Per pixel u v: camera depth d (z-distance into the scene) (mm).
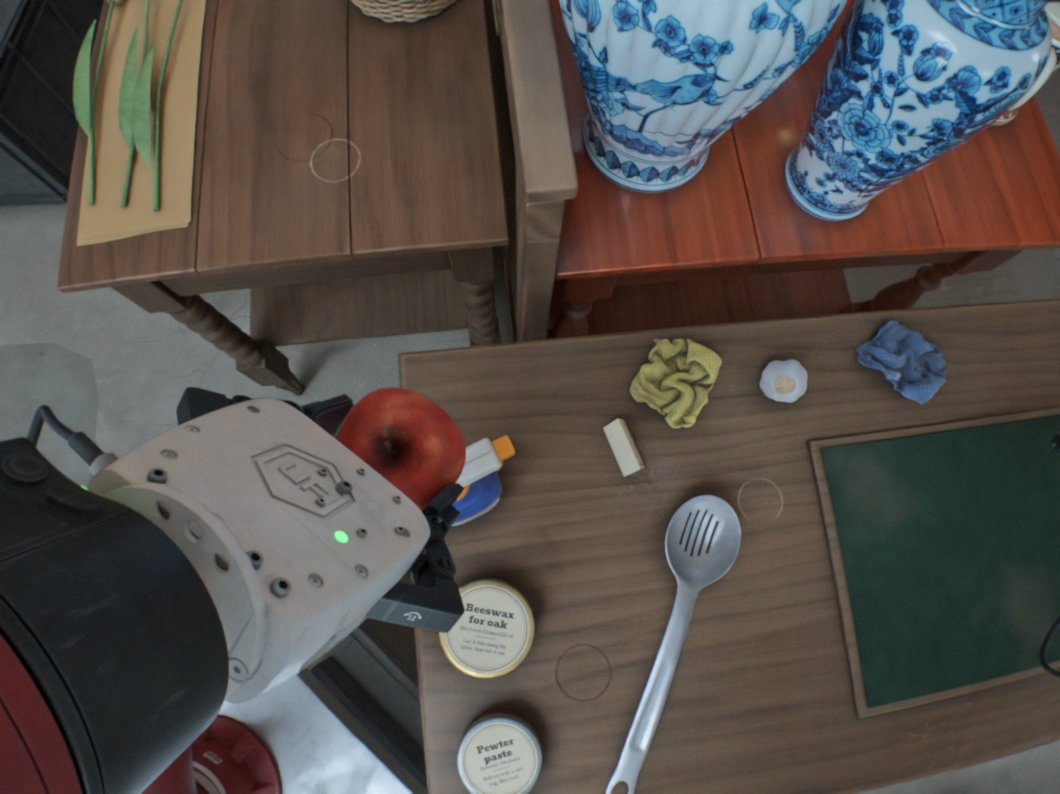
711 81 497
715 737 633
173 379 1465
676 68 482
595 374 716
